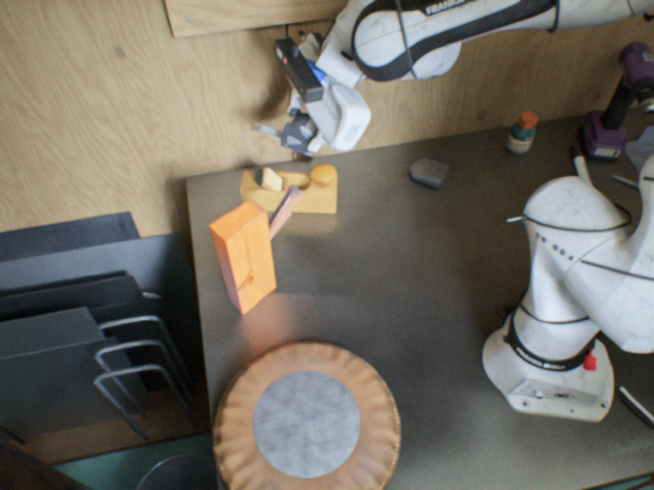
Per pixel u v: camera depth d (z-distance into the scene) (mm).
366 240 1144
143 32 945
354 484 817
